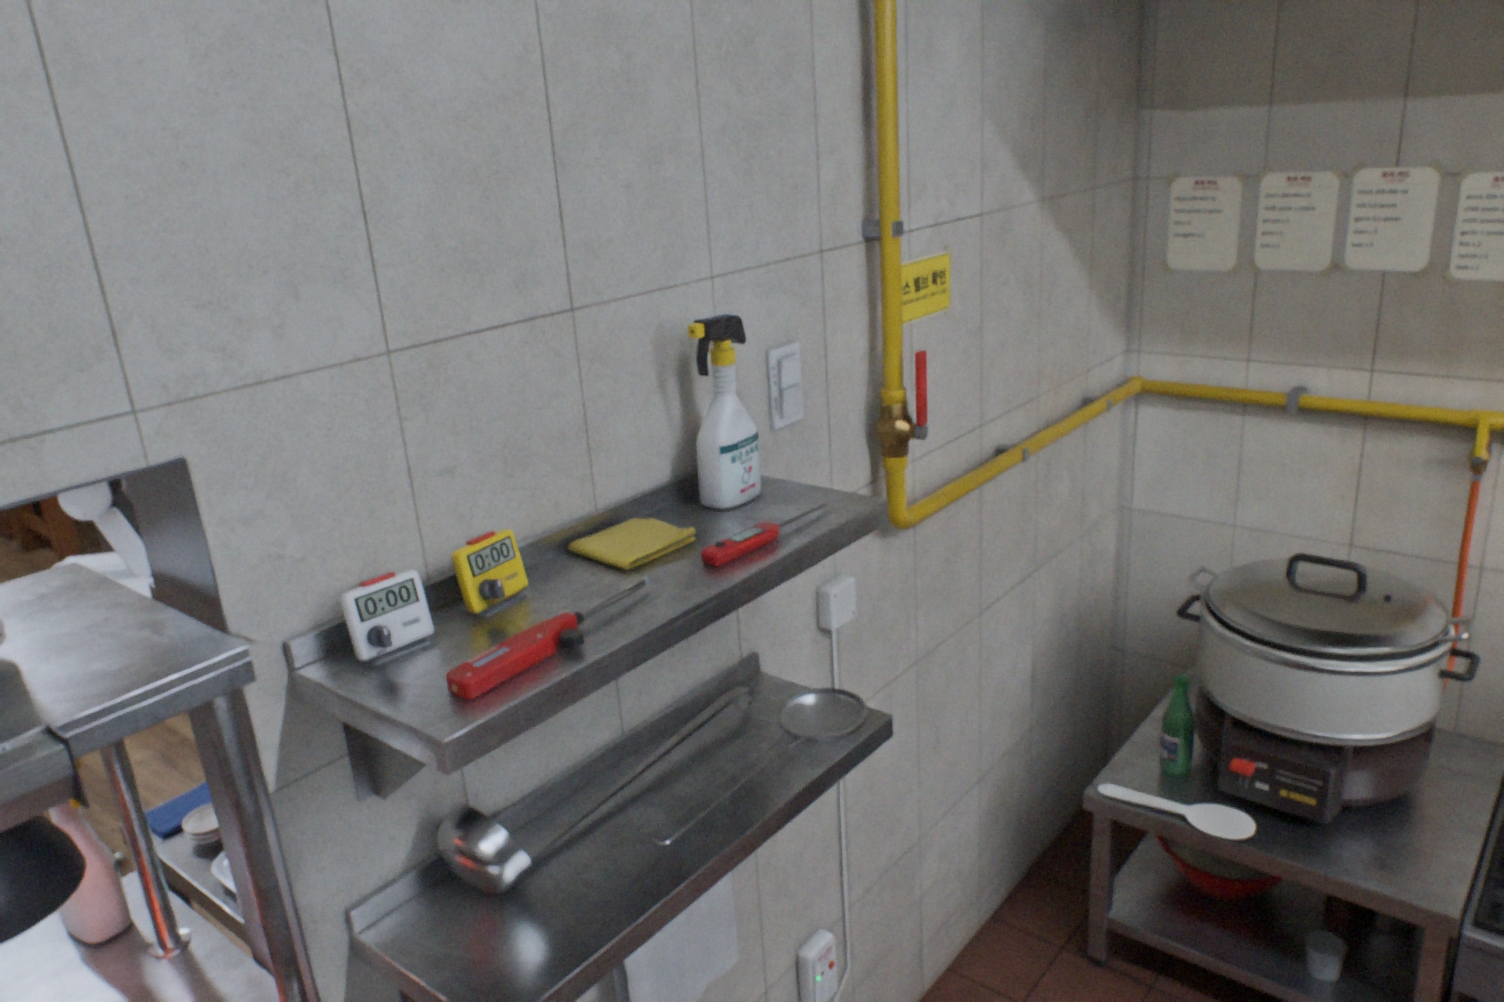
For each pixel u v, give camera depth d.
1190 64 2.403
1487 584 2.340
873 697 2.004
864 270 1.761
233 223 0.985
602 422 1.373
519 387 1.263
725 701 1.552
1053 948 2.482
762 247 1.556
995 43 1.962
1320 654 2.042
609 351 1.362
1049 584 2.546
